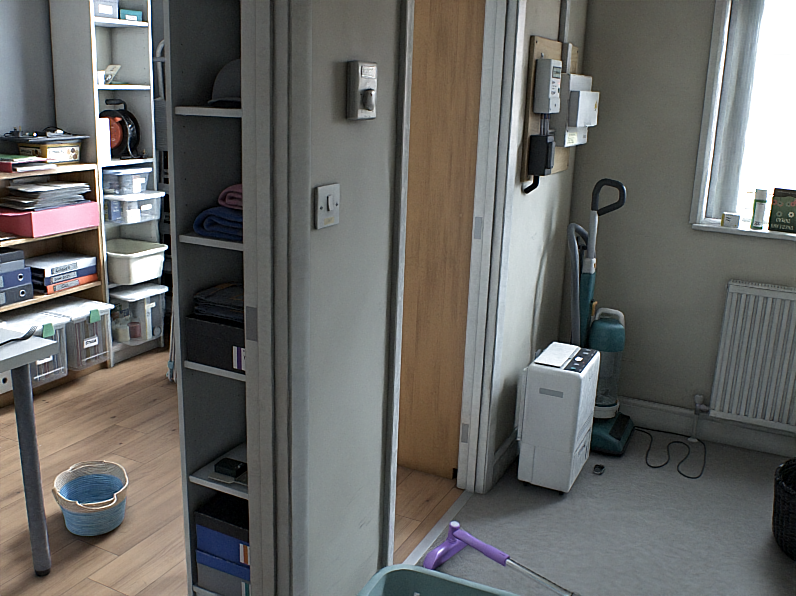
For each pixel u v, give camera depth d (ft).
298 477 5.342
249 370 5.216
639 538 8.649
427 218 9.214
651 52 10.440
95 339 12.355
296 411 5.192
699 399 10.970
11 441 10.400
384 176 5.912
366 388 6.174
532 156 8.948
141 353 13.994
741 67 10.164
